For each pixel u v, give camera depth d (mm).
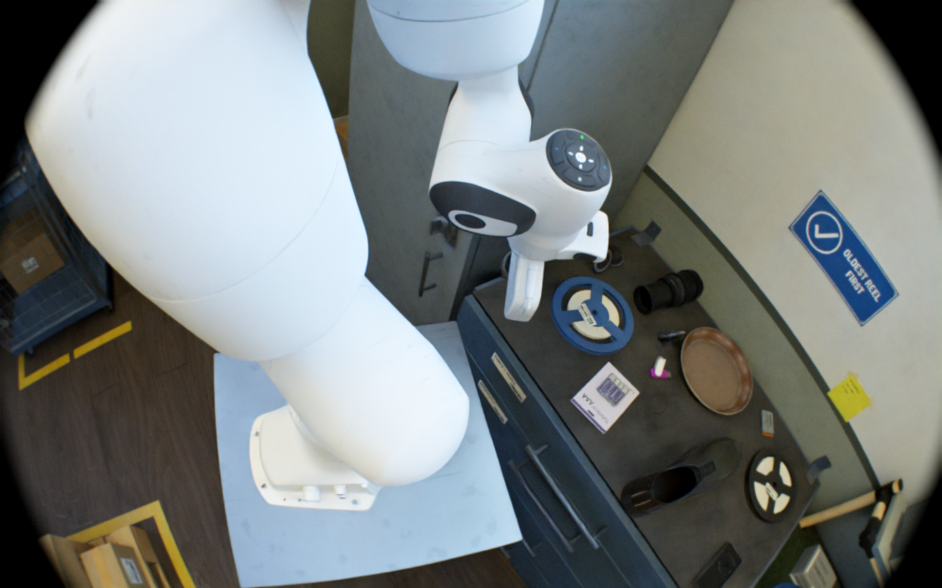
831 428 731
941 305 430
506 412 906
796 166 639
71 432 1237
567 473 783
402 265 1179
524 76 534
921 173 399
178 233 105
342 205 171
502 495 617
